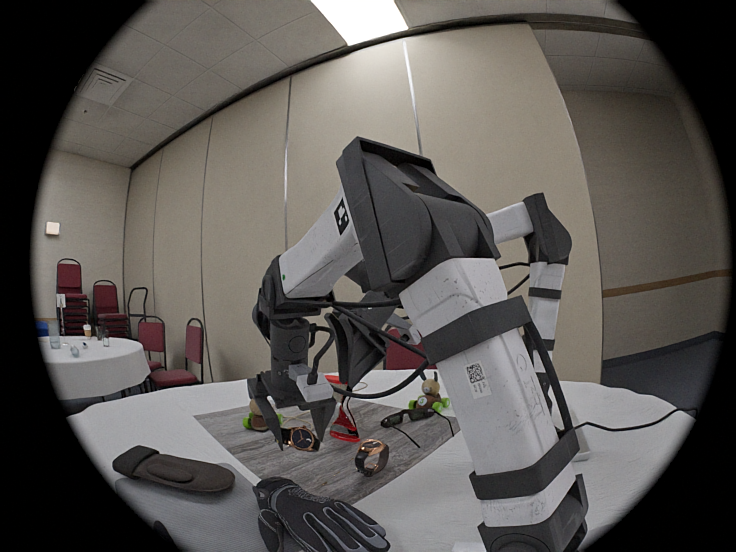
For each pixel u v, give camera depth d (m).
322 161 2.426
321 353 0.373
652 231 2.550
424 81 2.168
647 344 2.498
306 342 0.446
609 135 2.756
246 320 2.615
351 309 0.509
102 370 1.210
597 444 0.421
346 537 0.277
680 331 2.311
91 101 1.882
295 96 2.588
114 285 3.276
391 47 2.284
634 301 2.613
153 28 1.440
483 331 0.187
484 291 0.206
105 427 0.483
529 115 1.889
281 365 0.432
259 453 0.557
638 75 2.198
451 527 0.310
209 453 0.522
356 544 0.264
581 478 0.163
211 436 0.613
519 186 1.910
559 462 0.156
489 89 1.993
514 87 1.926
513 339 0.198
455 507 0.359
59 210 2.475
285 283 0.382
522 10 1.790
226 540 0.250
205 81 2.458
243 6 1.620
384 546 0.266
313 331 0.454
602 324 1.663
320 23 2.030
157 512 0.257
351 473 0.494
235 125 2.847
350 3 1.817
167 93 2.416
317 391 0.373
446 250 0.200
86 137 2.447
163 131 3.127
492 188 1.973
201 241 2.895
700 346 2.056
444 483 0.436
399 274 0.214
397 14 1.984
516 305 0.207
